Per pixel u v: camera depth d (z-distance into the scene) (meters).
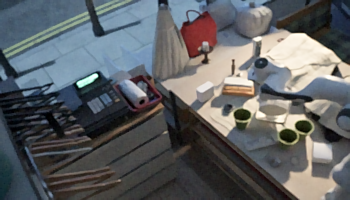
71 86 1.910
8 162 0.569
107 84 1.904
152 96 1.986
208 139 2.522
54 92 1.116
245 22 2.568
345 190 1.382
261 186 2.181
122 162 2.056
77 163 1.804
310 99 1.290
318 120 1.912
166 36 2.205
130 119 1.902
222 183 2.610
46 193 0.860
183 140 2.966
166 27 2.167
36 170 0.926
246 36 2.690
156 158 2.264
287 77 1.421
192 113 2.561
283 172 1.728
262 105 1.857
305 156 1.782
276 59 2.148
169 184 2.655
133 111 1.902
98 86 1.886
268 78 1.440
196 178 2.670
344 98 1.182
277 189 2.107
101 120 1.780
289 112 2.027
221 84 2.270
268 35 2.675
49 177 1.026
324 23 3.149
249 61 2.414
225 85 2.148
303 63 2.102
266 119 1.996
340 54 2.825
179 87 2.290
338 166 1.313
